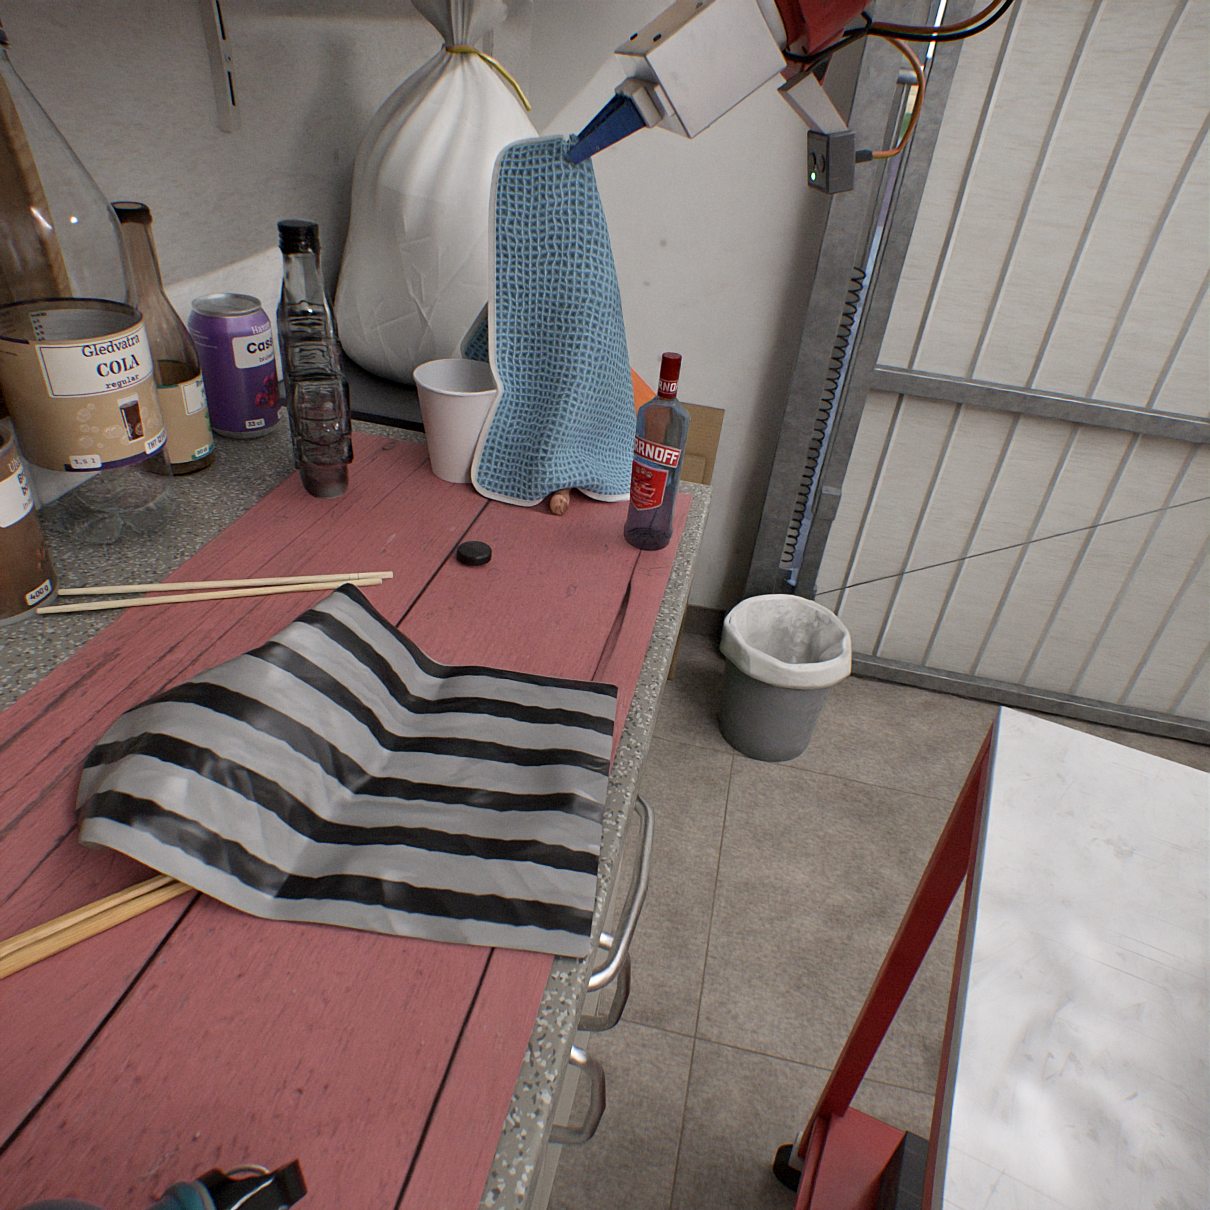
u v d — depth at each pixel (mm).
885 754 1872
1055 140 1465
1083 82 1417
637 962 1406
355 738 467
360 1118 333
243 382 759
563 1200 1116
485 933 400
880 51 1369
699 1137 1196
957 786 1814
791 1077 1278
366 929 396
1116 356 1627
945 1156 419
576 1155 1161
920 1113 1253
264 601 594
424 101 851
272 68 844
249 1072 342
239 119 792
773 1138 1204
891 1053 1323
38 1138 321
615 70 1551
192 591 595
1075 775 650
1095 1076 459
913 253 1601
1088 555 1847
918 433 1777
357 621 502
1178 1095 457
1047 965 512
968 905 572
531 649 580
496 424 734
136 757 409
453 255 864
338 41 947
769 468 1897
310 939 392
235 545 646
